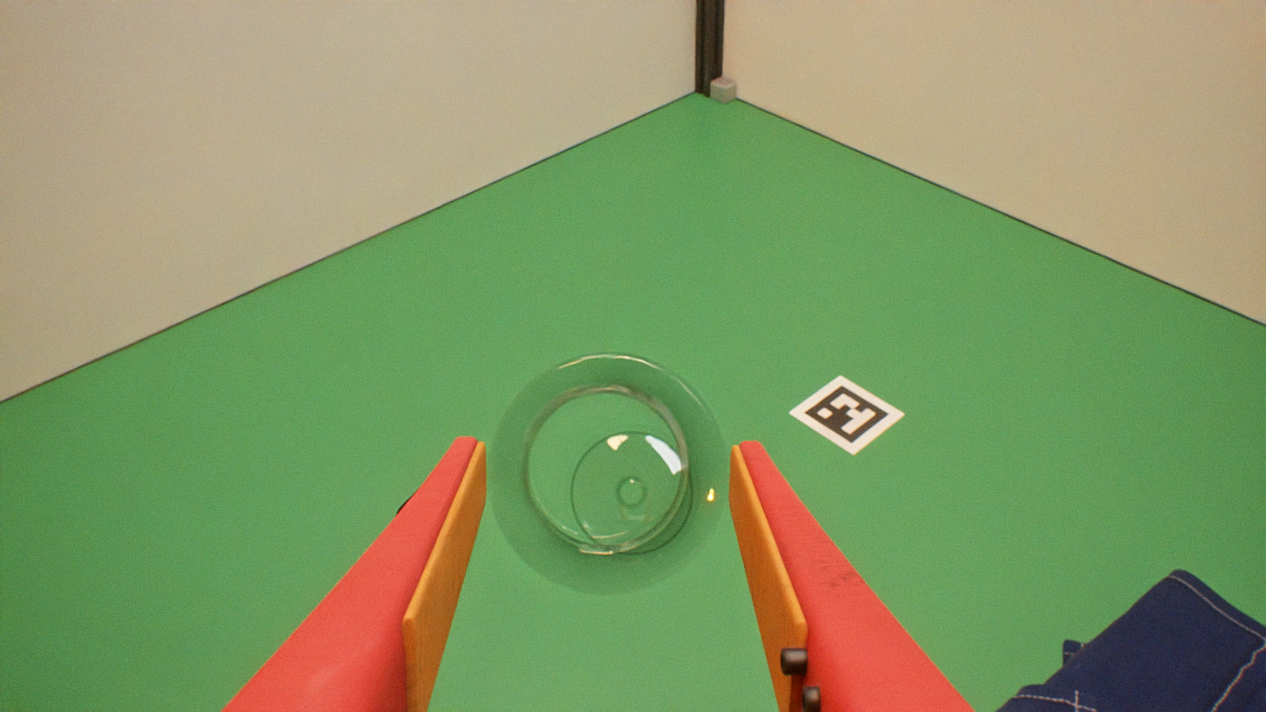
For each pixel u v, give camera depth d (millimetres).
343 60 734
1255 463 610
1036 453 620
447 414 660
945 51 797
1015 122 780
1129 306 728
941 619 532
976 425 640
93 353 709
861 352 697
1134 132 715
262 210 745
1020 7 736
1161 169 712
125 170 665
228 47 673
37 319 672
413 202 835
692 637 527
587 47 885
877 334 711
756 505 131
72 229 660
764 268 775
